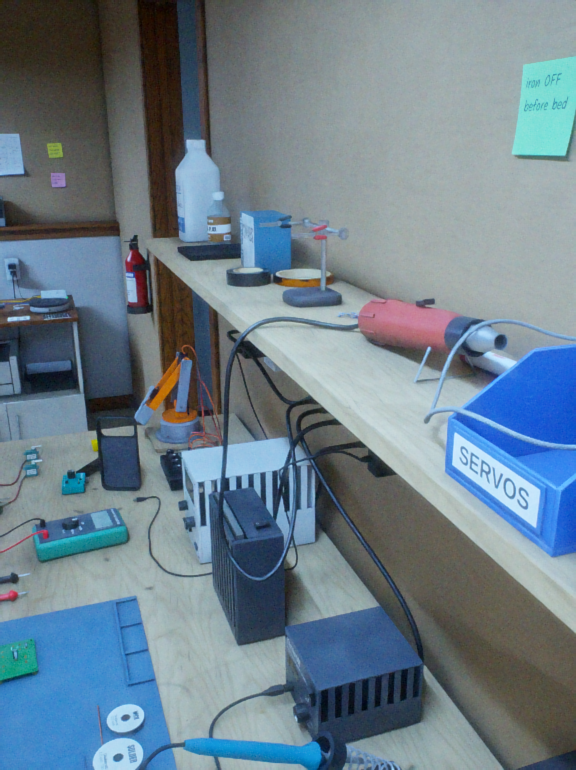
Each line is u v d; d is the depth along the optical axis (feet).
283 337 2.528
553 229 2.055
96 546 3.972
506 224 2.260
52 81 12.816
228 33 5.004
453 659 2.914
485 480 1.332
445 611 2.933
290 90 3.963
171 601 3.539
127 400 14.526
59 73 12.813
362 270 3.328
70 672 3.056
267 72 4.301
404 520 3.203
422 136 2.684
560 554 1.185
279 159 4.271
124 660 3.105
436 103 2.567
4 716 2.824
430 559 3.007
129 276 10.073
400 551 3.279
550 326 2.115
